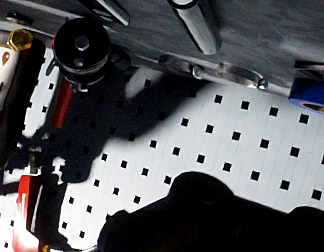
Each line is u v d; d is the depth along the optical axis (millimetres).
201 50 341
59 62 440
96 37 441
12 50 695
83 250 672
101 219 687
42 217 740
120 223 98
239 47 386
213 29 300
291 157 550
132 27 432
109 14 362
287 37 314
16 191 798
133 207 660
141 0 332
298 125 552
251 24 311
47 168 766
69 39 437
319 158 532
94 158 714
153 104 672
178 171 631
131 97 696
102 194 694
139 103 686
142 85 689
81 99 751
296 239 104
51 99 789
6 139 705
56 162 757
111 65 729
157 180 646
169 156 642
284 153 556
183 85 650
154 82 678
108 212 682
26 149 802
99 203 694
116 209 675
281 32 307
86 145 728
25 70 704
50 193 752
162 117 684
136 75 698
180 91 651
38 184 760
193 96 662
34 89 735
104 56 439
